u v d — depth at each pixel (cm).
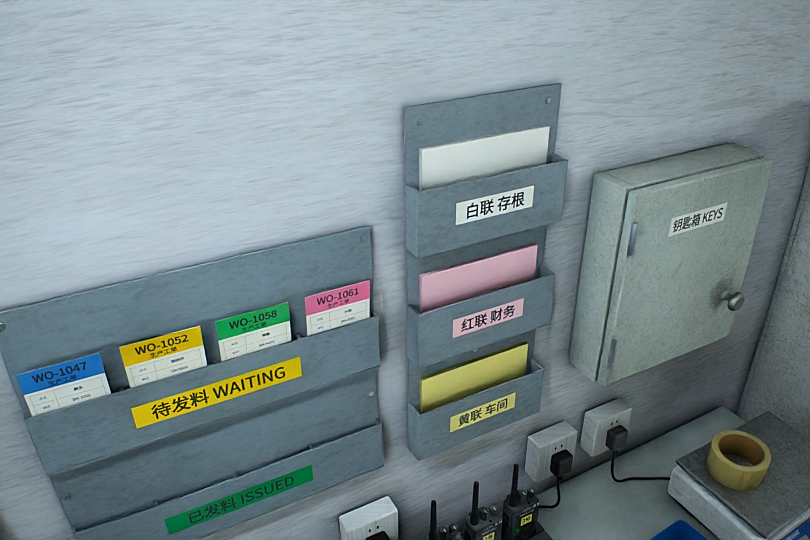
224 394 79.4
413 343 90.5
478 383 102.2
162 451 80.3
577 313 107.2
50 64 57.3
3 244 61.9
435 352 91.5
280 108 69.7
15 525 75.3
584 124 91.5
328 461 93.0
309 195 75.7
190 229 70.6
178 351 73.9
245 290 76.2
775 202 123.6
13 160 59.2
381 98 74.8
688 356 132.2
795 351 136.0
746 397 150.4
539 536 111.7
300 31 67.2
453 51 76.7
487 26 77.4
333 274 81.1
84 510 78.4
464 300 90.1
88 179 63.4
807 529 107.9
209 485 86.1
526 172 85.1
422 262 87.2
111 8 57.9
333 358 85.3
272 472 88.7
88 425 72.4
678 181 94.0
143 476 80.5
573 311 108.3
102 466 77.0
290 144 71.9
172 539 85.4
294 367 82.8
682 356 131.1
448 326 90.5
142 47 60.7
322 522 101.0
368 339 86.7
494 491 119.8
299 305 80.7
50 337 67.4
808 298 130.5
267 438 87.4
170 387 75.5
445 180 82.2
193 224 70.6
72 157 61.8
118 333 70.9
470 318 91.9
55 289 66.4
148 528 82.7
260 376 80.8
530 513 108.7
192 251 71.8
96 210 65.1
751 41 100.9
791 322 135.3
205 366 76.7
